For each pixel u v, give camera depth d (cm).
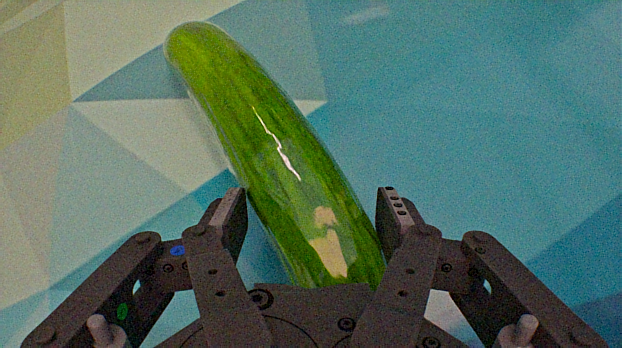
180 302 17.5
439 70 22.5
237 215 13.4
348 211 13.8
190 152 21.4
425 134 20.5
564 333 6.0
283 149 14.4
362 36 24.3
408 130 20.7
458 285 10.3
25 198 21.3
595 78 21.3
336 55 23.7
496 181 18.8
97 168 21.7
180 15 27.5
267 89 16.3
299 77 23.1
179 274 10.5
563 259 16.3
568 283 15.7
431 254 9.5
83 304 7.1
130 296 8.5
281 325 7.2
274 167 14.2
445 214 18.3
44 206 20.8
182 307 17.4
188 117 22.6
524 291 7.5
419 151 20.0
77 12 30.8
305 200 13.6
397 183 19.3
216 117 16.3
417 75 22.4
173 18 27.5
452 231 17.9
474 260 9.5
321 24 25.2
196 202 19.9
